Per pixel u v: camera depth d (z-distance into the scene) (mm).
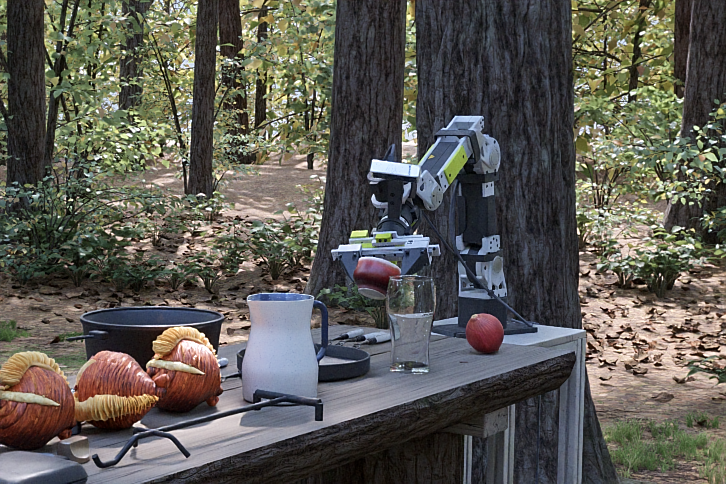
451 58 4047
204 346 1882
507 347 2505
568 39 4116
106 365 1727
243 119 32994
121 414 1695
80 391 1730
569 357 2452
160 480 1517
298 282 9643
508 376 2245
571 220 4146
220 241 9985
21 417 1587
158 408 1896
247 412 1879
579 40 33420
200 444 1682
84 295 9180
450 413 2099
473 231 2743
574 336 2805
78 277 9661
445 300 4107
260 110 38439
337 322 8103
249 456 1653
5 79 18258
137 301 8963
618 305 8576
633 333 7816
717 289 9420
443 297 4110
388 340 2565
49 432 1607
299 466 1760
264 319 1925
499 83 3990
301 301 1928
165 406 1838
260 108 38436
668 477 4598
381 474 2286
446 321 2945
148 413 1861
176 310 2147
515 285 4034
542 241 4028
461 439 2371
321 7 18408
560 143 4091
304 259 10836
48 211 11272
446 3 4062
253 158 38484
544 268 4042
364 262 2311
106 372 1719
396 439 1986
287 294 2013
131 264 9500
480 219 2725
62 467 1422
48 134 11137
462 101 4042
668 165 9787
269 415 1862
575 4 33337
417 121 4236
